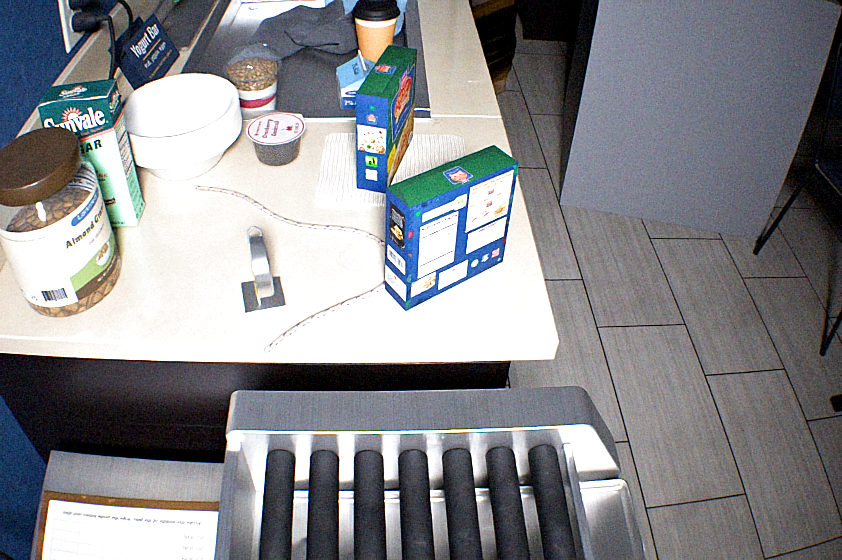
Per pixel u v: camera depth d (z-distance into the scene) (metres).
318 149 0.876
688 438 1.689
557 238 2.245
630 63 1.972
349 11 1.301
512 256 0.746
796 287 2.139
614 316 2.001
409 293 0.663
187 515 0.641
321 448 0.540
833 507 1.512
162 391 0.681
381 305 0.683
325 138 0.888
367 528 0.490
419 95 0.986
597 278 2.116
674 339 1.944
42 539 0.589
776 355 1.911
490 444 0.550
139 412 0.706
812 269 2.214
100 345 0.627
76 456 0.677
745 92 1.947
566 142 2.449
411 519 0.499
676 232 2.310
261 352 0.645
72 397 0.685
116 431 0.732
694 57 1.911
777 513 1.513
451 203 0.622
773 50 1.829
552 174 2.511
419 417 0.541
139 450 0.761
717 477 1.600
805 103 1.916
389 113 0.740
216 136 0.771
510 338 0.660
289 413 0.535
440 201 0.610
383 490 0.523
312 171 0.840
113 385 0.672
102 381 0.666
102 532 0.610
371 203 0.793
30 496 0.730
